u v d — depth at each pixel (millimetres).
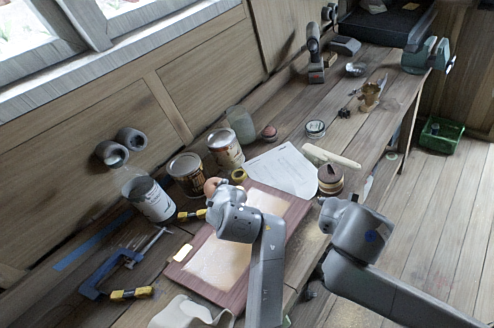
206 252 768
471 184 2060
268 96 1272
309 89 1318
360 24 1606
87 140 729
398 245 1777
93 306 729
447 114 2377
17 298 704
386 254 1742
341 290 400
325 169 889
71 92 670
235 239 554
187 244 785
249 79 1159
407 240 1796
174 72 867
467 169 2152
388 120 1152
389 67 1415
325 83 1345
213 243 785
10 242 671
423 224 1865
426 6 1727
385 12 1698
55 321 711
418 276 1647
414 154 2274
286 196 879
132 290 727
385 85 1314
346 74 1389
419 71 1350
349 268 399
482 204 1946
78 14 652
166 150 934
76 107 687
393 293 405
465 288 1593
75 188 743
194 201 929
